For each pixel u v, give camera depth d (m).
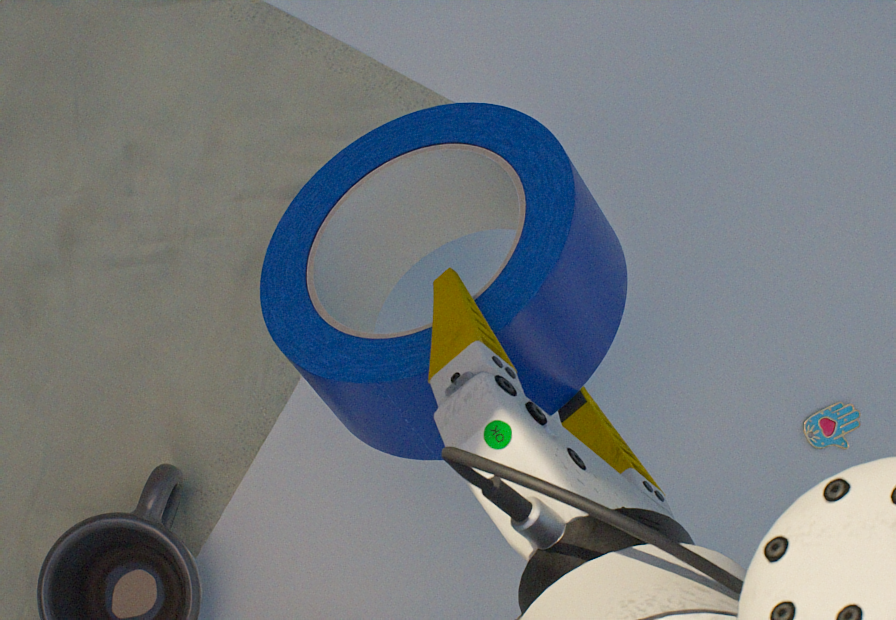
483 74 0.916
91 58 0.917
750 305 0.904
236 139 0.913
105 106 0.915
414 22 0.919
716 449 0.897
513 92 0.915
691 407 0.899
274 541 0.893
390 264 0.792
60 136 0.913
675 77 0.916
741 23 0.918
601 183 0.910
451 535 0.893
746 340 0.902
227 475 0.896
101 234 0.908
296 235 0.765
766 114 0.914
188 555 0.838
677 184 0.910
